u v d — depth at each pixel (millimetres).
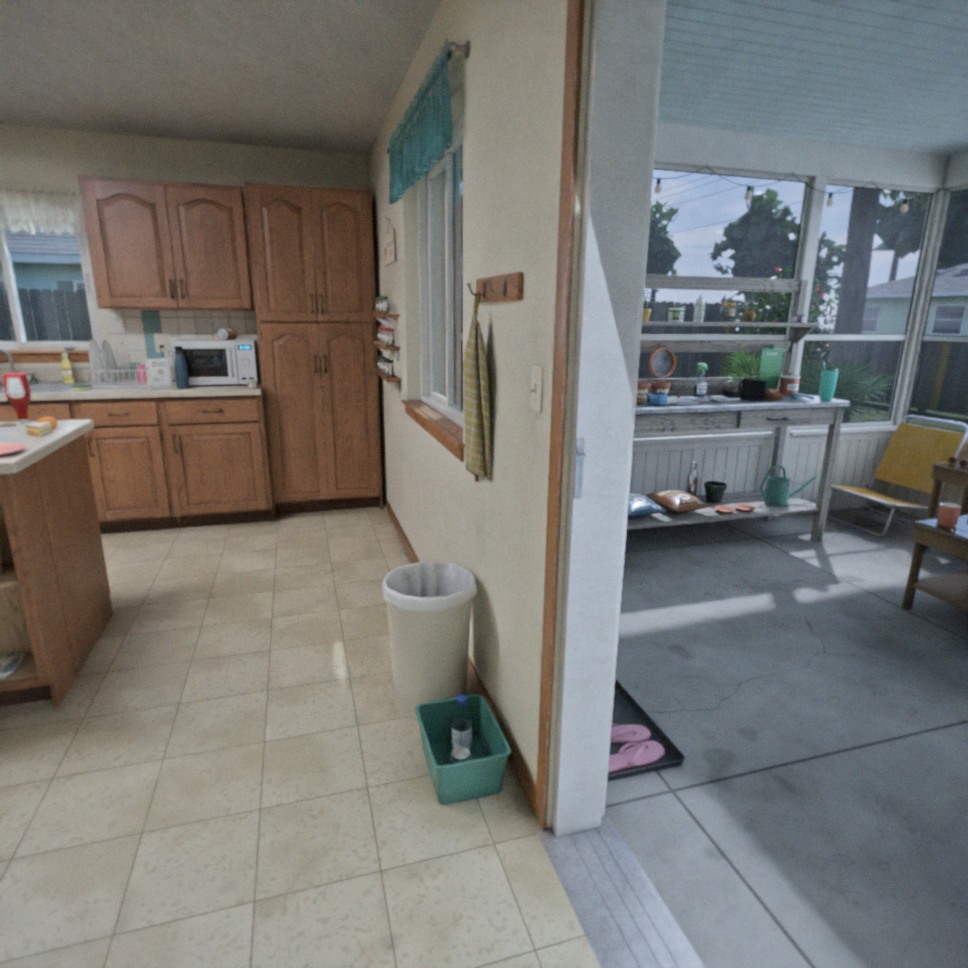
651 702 2304
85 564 2607
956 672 2525
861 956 1394
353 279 4055
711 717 2222
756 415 3589
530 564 1708
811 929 1454
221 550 3725
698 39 2455
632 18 1198
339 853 1644
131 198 3714
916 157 4055
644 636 2780
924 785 1909
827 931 1450
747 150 3701
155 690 2341
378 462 4441
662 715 2230
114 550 3705
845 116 3363
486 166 1838
